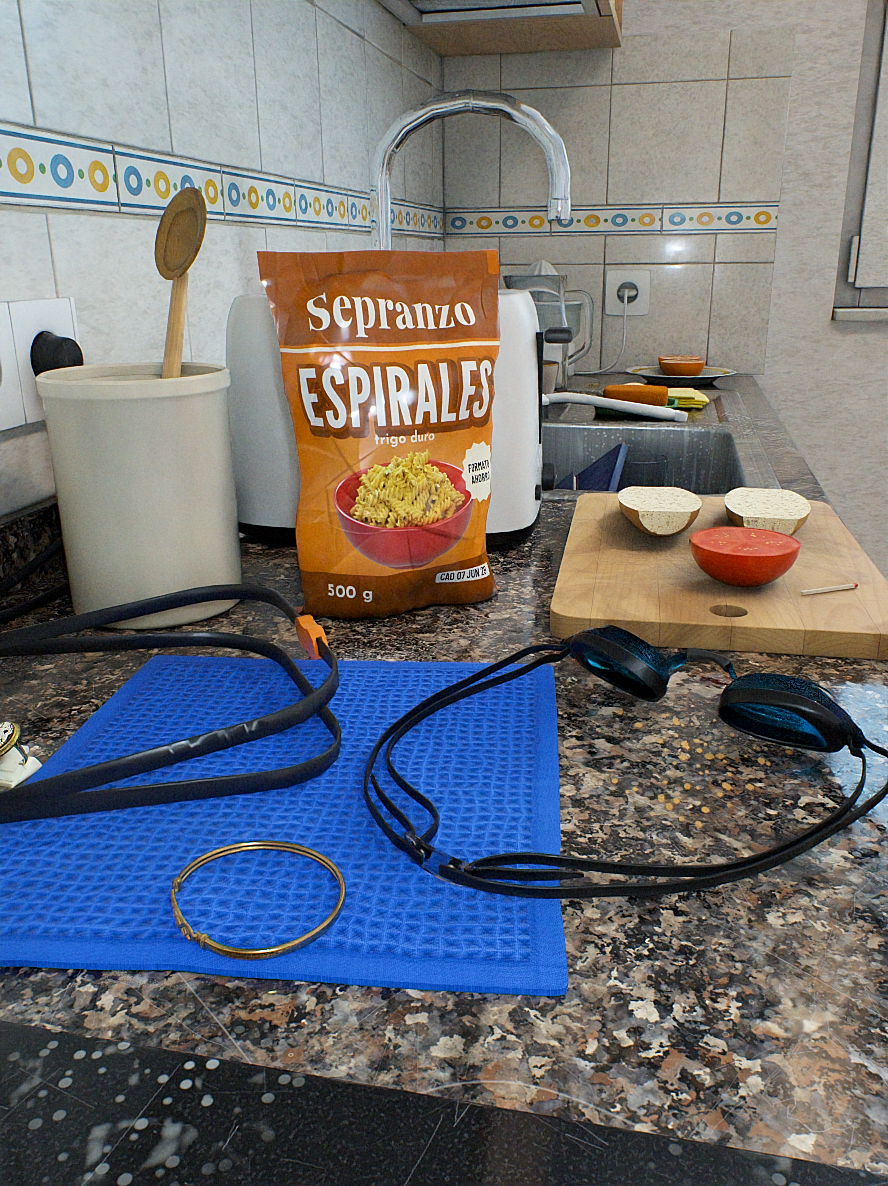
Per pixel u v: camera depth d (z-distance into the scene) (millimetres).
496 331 592
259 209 1045
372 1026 289
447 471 597
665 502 723
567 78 1745
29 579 682
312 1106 254
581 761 439
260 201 1046
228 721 475
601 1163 238
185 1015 294
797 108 1688
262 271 554
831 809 399
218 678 524
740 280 1790
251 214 1026
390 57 1478
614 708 491
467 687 509
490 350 589
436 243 1823
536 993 300
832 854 369
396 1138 245
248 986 305
